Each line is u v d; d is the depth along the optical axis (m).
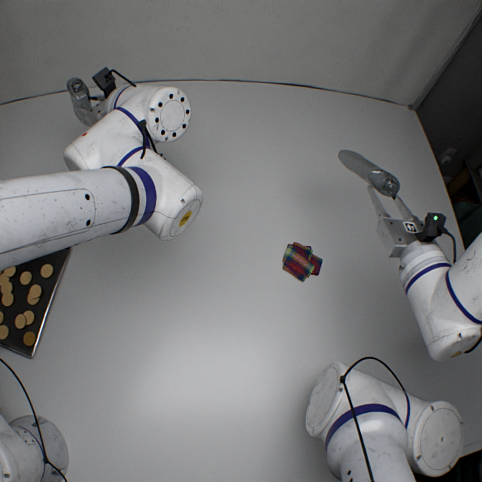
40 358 0.851
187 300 0.909
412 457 0.577
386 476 0.412
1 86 0.976
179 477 0.803
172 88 0.521
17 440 0.612
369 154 1.071
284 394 0.865
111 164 0.501
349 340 0.907
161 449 0.817
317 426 0.627
